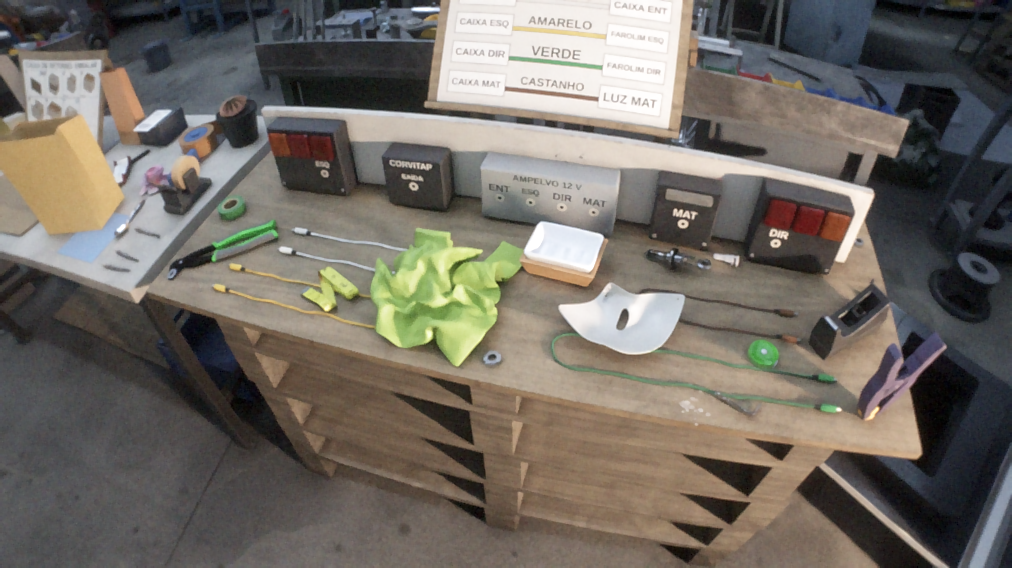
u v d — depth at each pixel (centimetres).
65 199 102.9
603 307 86.1
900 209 235.4
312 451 136.8
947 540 103.4
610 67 90.4
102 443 151.1
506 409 92.7
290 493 144.6
